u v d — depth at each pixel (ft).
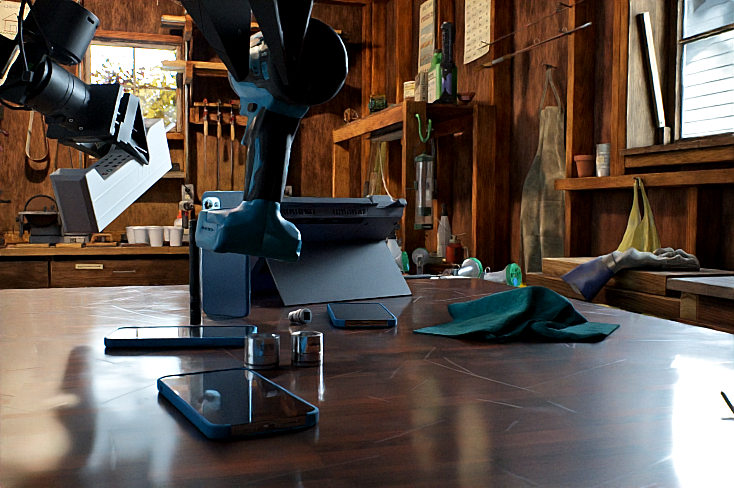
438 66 10.235
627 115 7.399
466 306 2.841
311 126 15.592
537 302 2.710
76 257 13.606
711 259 6.567
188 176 14.527
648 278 4.462
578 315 2.845
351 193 15.933
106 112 3.006
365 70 15.598
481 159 9.748
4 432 1.466
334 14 15.620
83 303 3.387
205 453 1.349
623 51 7.442
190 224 2.755
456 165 12.125
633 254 4.650
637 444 1.416
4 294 3.706
